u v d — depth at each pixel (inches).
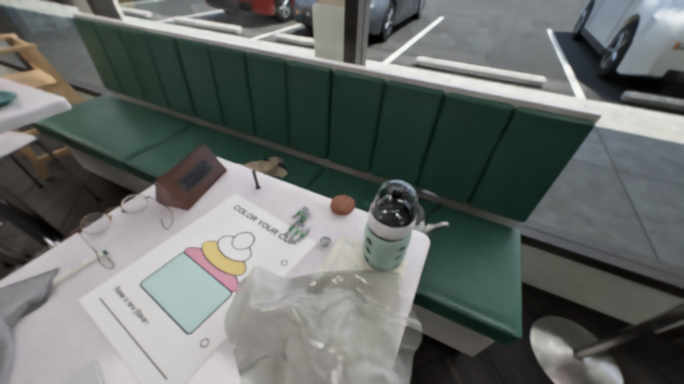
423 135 34.58
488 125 30.55
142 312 13.95
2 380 11.37
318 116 40.15
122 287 14.92
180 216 18.98
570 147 28.18
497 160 32.17
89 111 56.24
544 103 27.78
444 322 33.95
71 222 56.05
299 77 37.96
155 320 13.68
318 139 42.55
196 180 20.12
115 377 11.86
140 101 63.44
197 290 14.94
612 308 44.00
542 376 38.21
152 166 42.84
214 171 21.59
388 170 39.92
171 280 15.33
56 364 12.15
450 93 30.75
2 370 11.63
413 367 38.54
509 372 38.43
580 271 42.22
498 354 40.13
